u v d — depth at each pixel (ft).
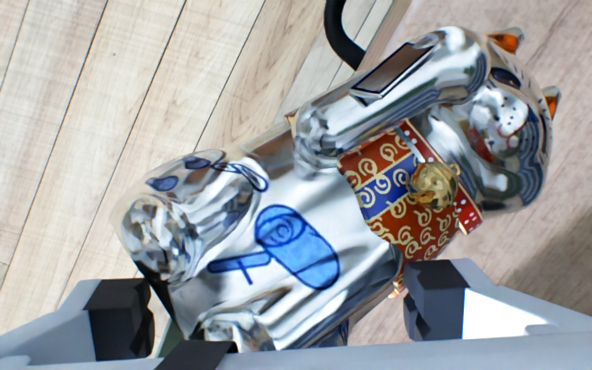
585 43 0.722
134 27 3.527
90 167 3.884
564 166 0.785
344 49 1.050
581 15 0.709
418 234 0.431
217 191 0.378
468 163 0.457
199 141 3.800
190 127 3.763
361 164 0.415
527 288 0.860
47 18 3.511
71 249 4.129
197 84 3.653
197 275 0.377
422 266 0.402
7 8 3.494
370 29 3.030
